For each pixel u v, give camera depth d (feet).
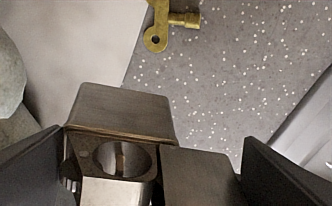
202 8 0.751
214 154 0.346
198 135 0.911
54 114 0.880
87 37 0.780
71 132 0.323
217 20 0.763
